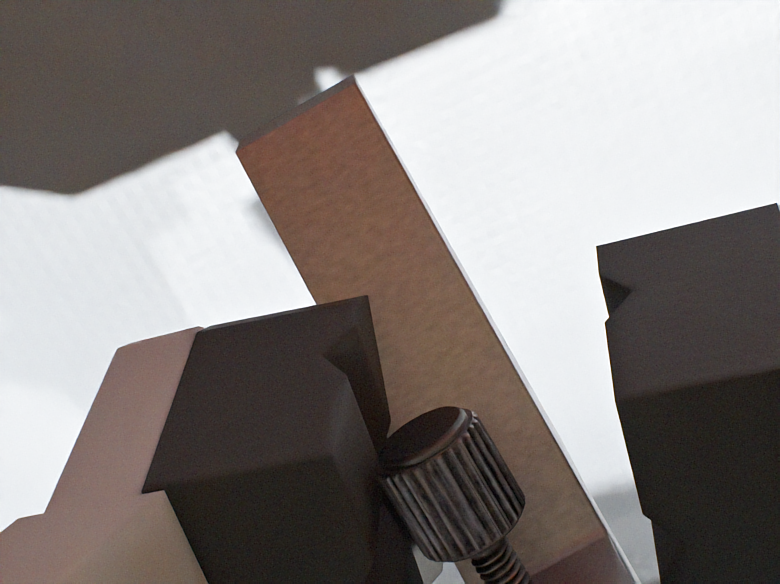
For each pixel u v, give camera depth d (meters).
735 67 0.124
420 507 0.066
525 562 0.073
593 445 0.145
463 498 0.065
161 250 0.121
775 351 0.059
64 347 0.124
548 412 0.141
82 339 0.124
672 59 0.122
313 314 0.074
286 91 0.116
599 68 0.121
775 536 0.063
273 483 0.063
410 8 0.114
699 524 0.063
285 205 0.078
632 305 0.066
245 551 0.066
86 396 0.128
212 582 0.067
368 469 0.068
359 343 0.072
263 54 0.114
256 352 0.072
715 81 0.124
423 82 0.118
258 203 0.121
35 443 0.129
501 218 0.127
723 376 0.059
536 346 0.136
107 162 0.116
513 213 0.127
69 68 0.111
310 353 0.070
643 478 0.062
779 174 0.131
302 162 0.078
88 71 0.111
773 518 0.062
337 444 0.064
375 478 0.069
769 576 0.064
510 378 0.074
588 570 0.070
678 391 0.059
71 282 0.121
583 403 0.141
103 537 0.061
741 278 0.065
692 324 0.063
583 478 0.147
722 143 0.128
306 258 0.077
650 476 0.062
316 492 0.063
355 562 0.066
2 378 0.125
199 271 0.123
